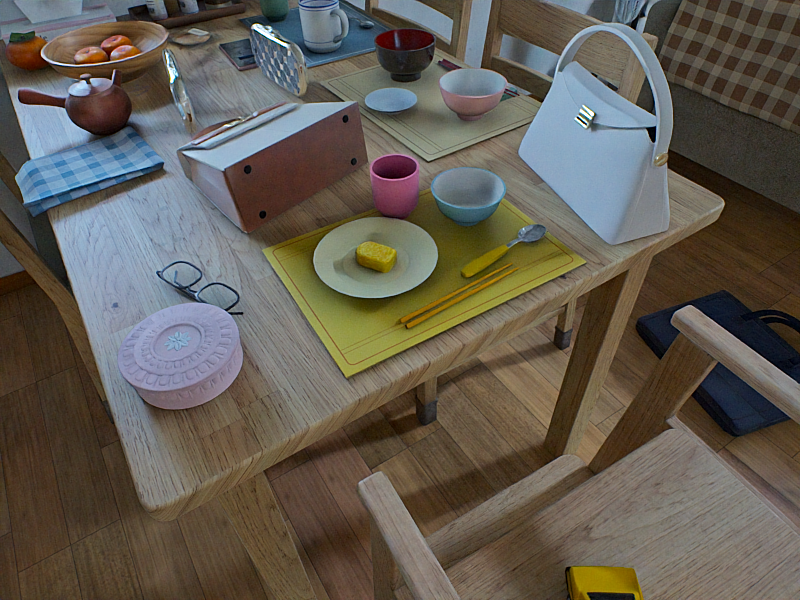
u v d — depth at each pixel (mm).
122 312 655
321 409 550
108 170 872
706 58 1720
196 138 886
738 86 1662
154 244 745
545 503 928
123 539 1189
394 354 594
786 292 1666
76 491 1270
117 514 1228
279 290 675
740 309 1548
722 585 592
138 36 1204
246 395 565
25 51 1137
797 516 1186
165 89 1096
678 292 1678
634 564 610
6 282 1729
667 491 668
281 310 650
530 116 967
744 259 1776
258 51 1087
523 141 868
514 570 609
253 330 629
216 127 918
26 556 1168
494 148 901
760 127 1728
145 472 507
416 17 1979
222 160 718
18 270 1736
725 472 684
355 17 1354
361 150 853
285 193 773
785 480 1244
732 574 600
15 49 1135
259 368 589
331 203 803
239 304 659
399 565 469
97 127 938
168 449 523
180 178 861
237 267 707
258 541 716
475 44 2194
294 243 733
